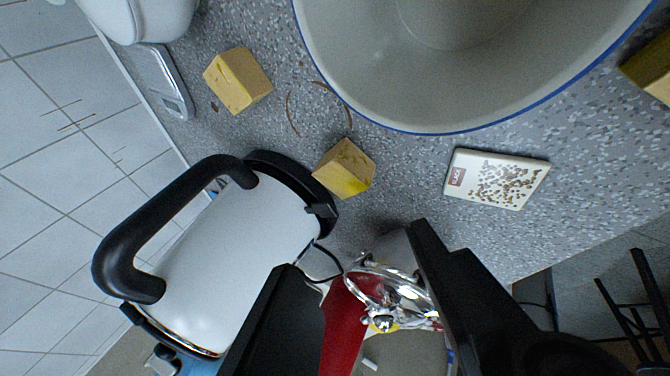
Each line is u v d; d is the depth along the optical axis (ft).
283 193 0.849
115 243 0.487
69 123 0.935
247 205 0.793
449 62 0.342
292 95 0.666
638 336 4.359
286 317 0.201
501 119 0.182
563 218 0.526
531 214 0.561
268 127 0.830
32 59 0.770
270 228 0.788
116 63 0.999
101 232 1.221
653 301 2.692
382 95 0.264
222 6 0.563
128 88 1.080
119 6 0.424
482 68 0.272
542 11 0.241
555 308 3.605
